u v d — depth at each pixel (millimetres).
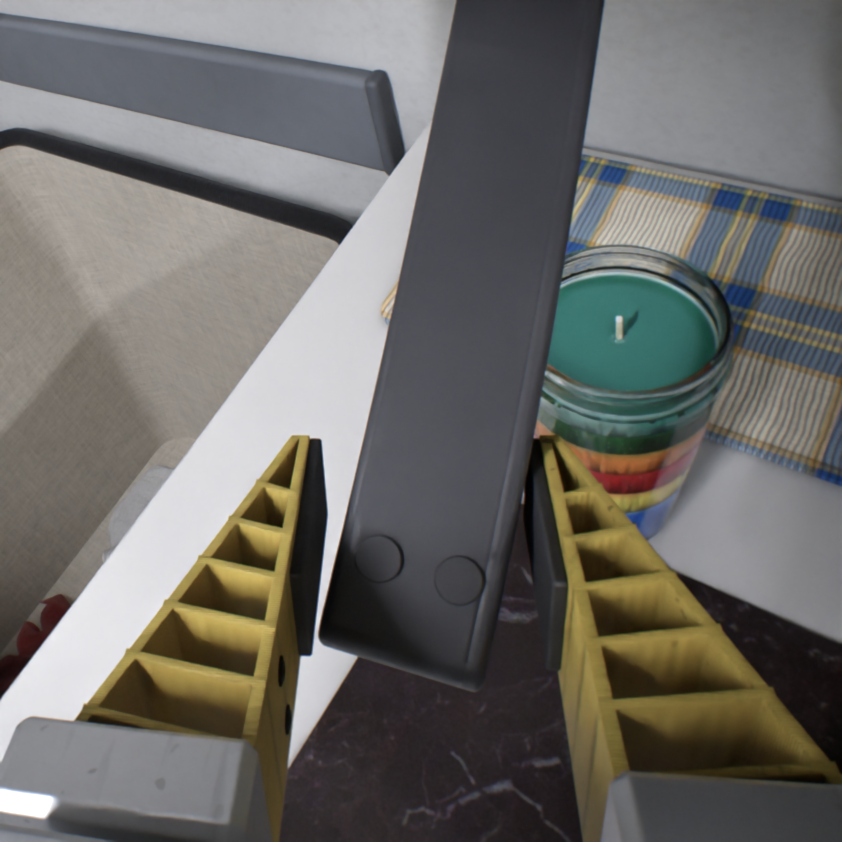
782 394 429
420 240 146
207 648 120
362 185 812
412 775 385
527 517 141
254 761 92
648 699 93
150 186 979
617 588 109
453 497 133
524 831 356
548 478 131
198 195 909
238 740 94
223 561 126
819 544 384
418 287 144
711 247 497
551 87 146
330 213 880
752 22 468
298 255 889
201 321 1171
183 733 97
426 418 137
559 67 147
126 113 985
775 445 415
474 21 154
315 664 436
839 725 338
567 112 144
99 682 470
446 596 128
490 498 131
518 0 153
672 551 407
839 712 340
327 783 396
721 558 397
